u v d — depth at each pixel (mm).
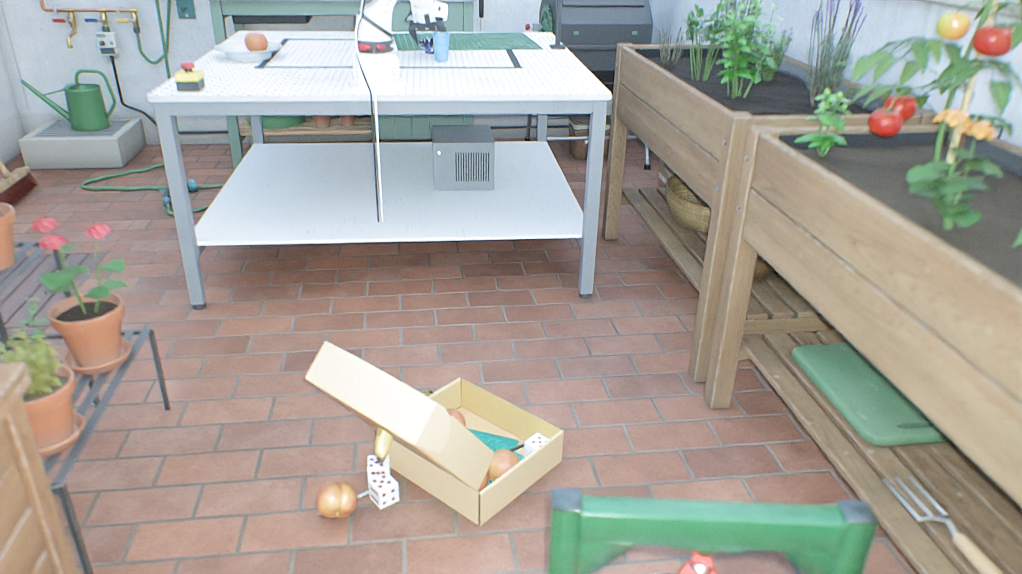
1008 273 1242
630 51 2819
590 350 2453
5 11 4012
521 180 3229
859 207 1429
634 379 2307
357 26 2332
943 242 1353
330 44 3184
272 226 2724
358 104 2388
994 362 1113
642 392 2246
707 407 2185
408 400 1524
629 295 2806
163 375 2086
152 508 1783
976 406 1152
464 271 2963
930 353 1250
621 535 1028
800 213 1643
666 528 1019
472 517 1759
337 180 3186
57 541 1352
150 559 1645
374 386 1578
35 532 1296
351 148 3602
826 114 1779
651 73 2582
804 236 1631
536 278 2919
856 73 1607
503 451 1826
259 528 1732
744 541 1024
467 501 1751
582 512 1016
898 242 1319
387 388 1560
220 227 2707
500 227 2755
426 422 1485
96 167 3997
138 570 1618
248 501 1809
